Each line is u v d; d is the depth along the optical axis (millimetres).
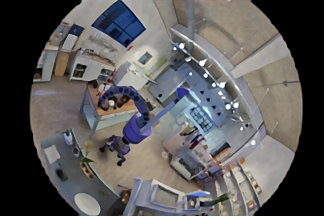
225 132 4281
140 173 1431
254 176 1011
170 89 6095
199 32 2031
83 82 1587
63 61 656
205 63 3795
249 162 1726
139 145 2070
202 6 812
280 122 754
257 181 719
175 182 1860
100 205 168
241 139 2710
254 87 1648
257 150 1749
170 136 3008
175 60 5281
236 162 2262
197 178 2461
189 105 6208
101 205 175
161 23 2034
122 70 2765
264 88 1191
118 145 1177
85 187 211
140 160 1721
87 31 720
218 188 1748
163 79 6141
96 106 893
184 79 5761
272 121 1206
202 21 1409
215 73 3696
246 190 818
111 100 1238
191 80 5968
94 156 942
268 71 753
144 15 1386
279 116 788
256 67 929
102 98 833
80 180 222
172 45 3725
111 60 2107
